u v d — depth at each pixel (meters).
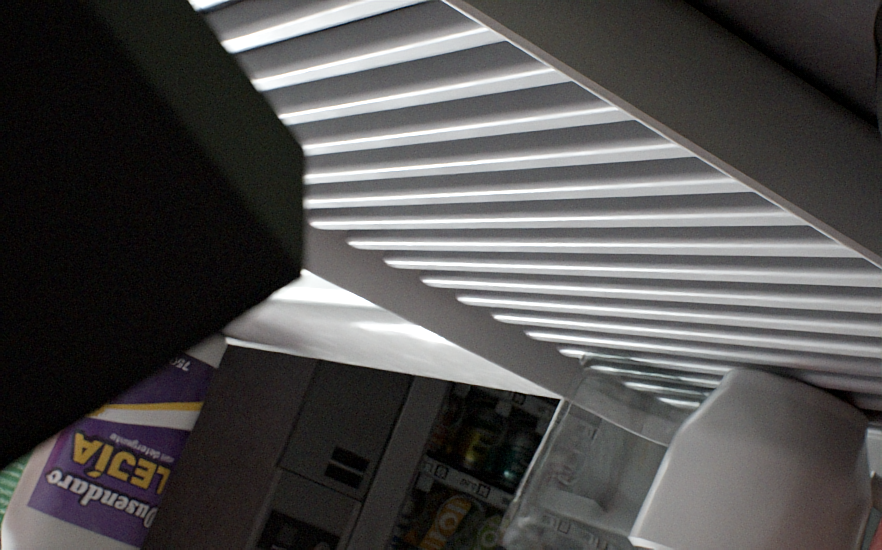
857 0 0.234
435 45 0.285
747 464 0.422
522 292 0.488
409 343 0.766
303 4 0.299
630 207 0.345
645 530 0.434
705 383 0.495
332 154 0.419
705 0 0.255
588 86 0.240
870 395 0.432
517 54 0.284
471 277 0.487
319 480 2.605
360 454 2.640
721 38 0.255
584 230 0.386
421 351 0.777
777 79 0.260
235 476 2.693
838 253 0.311
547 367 0.559
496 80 0.291
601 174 0.331
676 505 0.428
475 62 0.297
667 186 0.312
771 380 0.435
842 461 0.426
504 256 0.444
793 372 0.439
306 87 0.368
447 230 0.446
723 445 0.427
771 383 0.435
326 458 2.610
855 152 0.267
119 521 1.023
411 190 0.406
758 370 0.440
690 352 0.458
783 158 0.259
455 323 0.540
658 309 0.425
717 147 0.251
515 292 0.491
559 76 0.275
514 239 0.413
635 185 0.321
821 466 0.422
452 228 0.444
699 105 0.250
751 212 0.309
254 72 0.356
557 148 0.320
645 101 0.245
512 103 0.311
